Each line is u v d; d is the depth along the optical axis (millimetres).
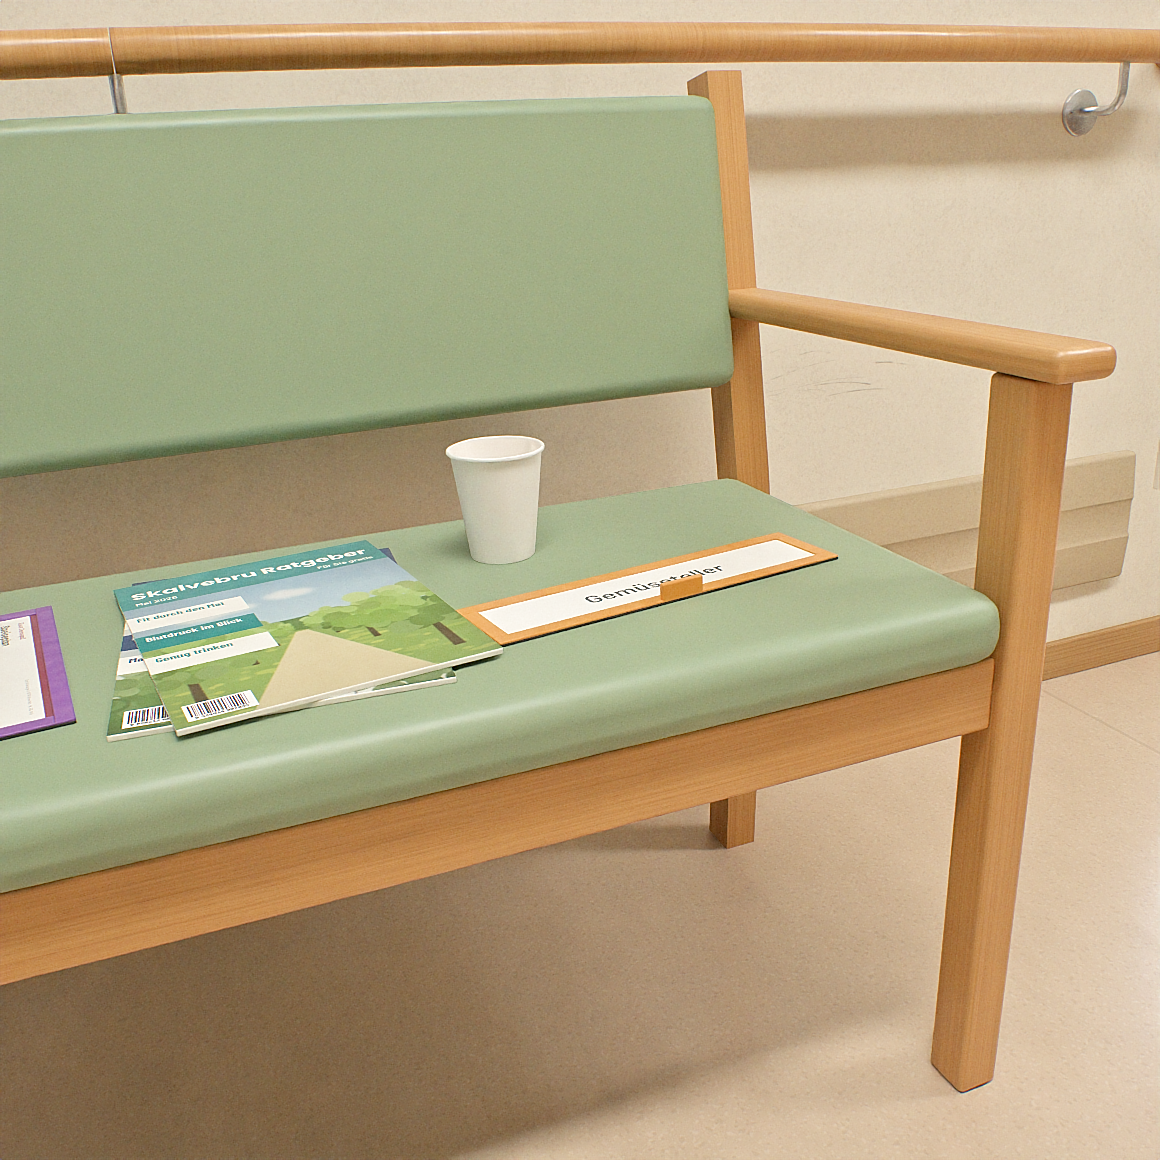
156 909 643
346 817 670
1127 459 1642
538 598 832
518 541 911
